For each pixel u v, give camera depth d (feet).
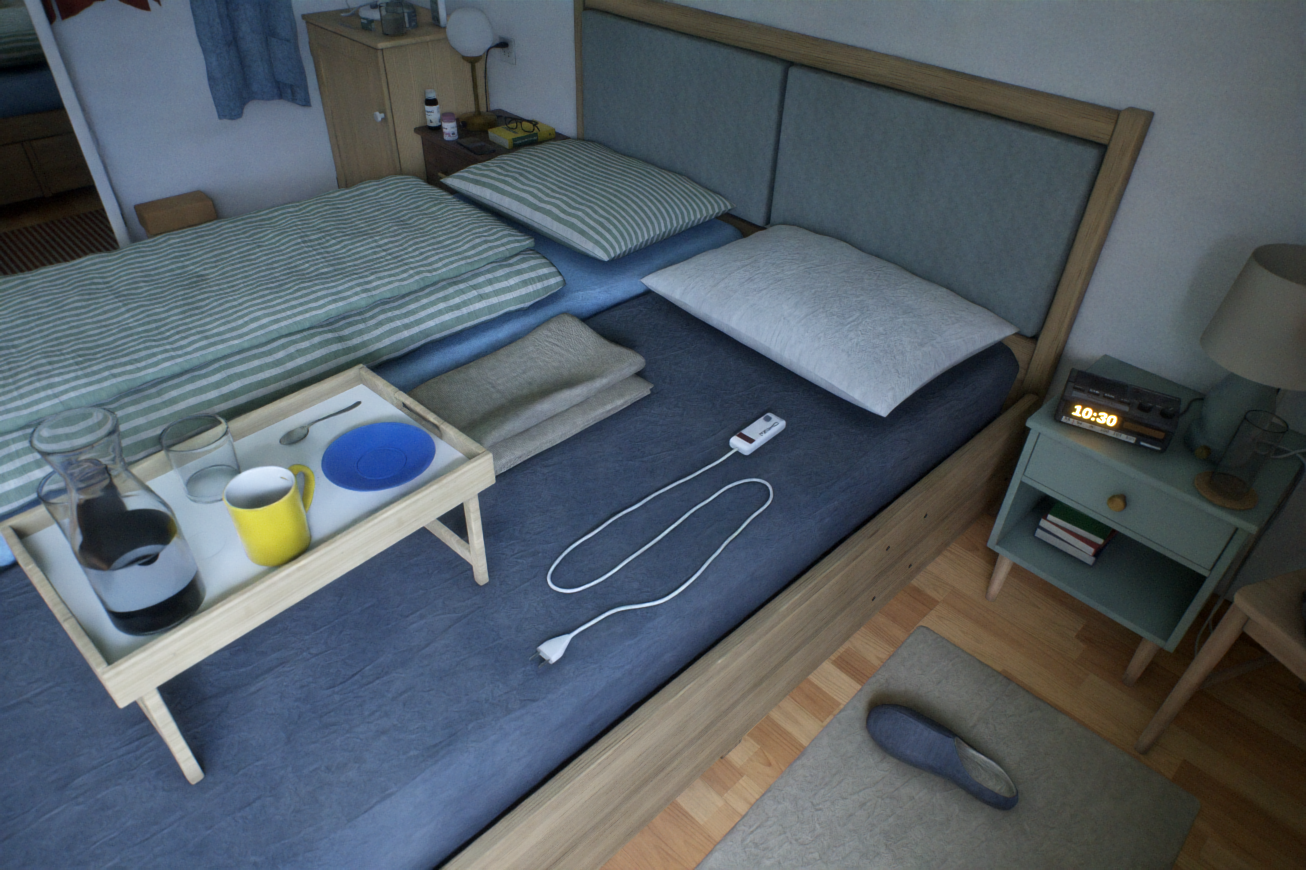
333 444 3.799
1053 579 5.849
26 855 3.107
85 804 3.265
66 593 3.155
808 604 4.940
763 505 4.733
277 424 4.009
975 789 5.132
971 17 5.851
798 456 5.096
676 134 7.986
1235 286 4.660
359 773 3.398
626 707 4.182
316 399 4.132
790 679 5.352
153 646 2.866
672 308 6.507
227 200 10.473
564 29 8.896
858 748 5.419
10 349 4.989
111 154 9.382
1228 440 5.019
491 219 6.716
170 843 3.159
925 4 6.044
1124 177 5.394
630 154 8.579
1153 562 5.990
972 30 5.882
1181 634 5.320
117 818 3.226
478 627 3.996
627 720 4.102
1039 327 6.225
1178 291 5.610
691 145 7.907
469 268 6.101
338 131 10.623
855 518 5.202
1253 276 4.508
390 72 9.280
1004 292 6.243
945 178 6.203
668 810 5.074
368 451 3.829
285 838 3.185
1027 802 5.161
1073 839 4.986
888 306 5.696
